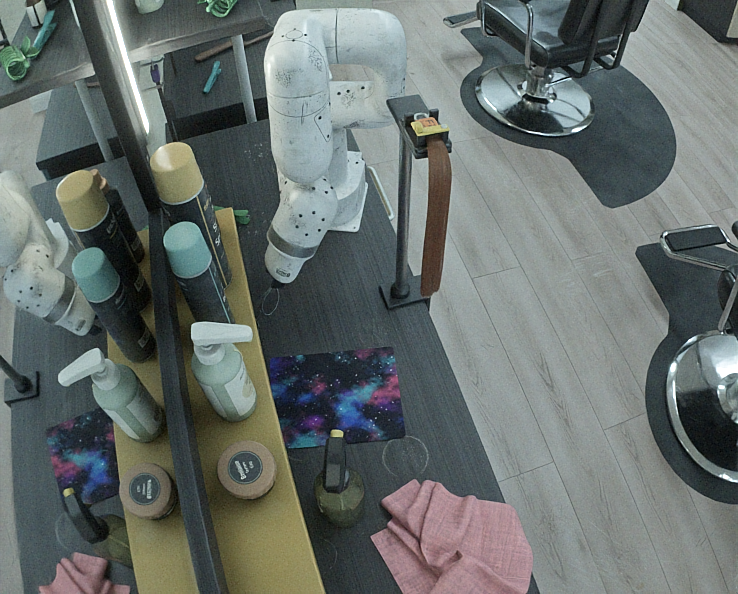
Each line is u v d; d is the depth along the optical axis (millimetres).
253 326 793
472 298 2028
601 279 2065
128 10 773
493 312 1994
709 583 1401
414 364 942
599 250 2143
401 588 738
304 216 804
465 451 856
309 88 674
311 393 914
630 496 1598
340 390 916
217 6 728
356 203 1090
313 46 656
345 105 901
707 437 1642
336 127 937
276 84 671
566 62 2207
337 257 1068
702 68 2967
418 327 981
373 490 825
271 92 685
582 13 1862
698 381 1757
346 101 900
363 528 792
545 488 1634
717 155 2490
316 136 724
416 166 2406
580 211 2258
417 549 764
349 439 869
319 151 738
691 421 1681
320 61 663
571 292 2035
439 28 3077
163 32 716
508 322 1970
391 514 794
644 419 1743
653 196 2313
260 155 1232
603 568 1476
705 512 1540
